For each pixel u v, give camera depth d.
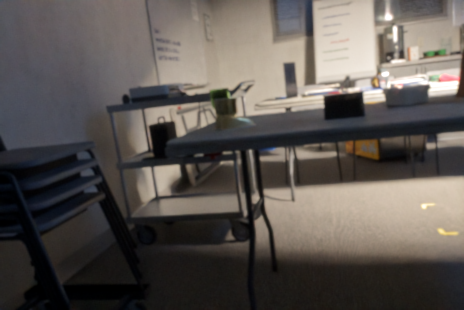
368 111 1.506
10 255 1.843
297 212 2.828
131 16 3.185
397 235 2.249
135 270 1.714
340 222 2.544
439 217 2.432
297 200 3.101
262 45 5.459
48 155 1.303
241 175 4.166
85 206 1.464
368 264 1.957
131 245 1.685
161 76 3.634
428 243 2.104
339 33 4.869
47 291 1.260
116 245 2.612
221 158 2.299
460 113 1.159
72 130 2.354
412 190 3.006
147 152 2.841
